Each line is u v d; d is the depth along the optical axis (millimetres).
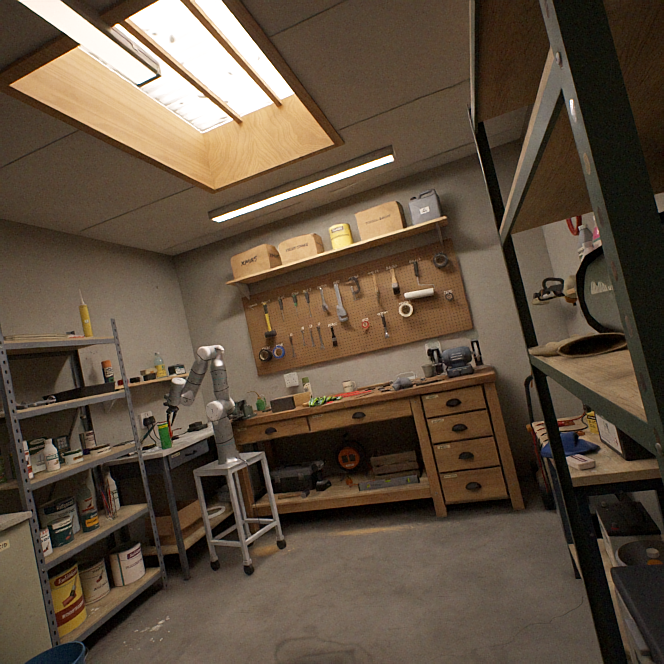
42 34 1506
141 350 3646
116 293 3528
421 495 3032
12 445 2149
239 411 3328
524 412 3383
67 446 2711
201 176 2874
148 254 3999
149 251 4022
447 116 2741
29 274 2858
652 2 371
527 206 1006
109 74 2240
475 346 3025
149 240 3758
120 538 3052
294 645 1971
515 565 2207
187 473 3831
